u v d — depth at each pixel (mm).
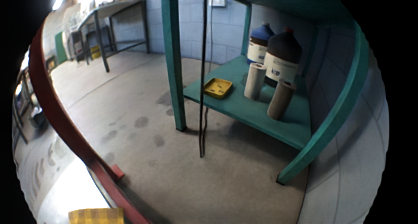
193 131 606
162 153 523
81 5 1673
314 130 557
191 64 1187
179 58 383
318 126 518
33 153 410
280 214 341
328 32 434
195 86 534
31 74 74
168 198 399
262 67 397
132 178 440
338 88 361
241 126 629
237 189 421
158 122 645
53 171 386
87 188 238
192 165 489
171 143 558
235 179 448
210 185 435
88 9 1399
